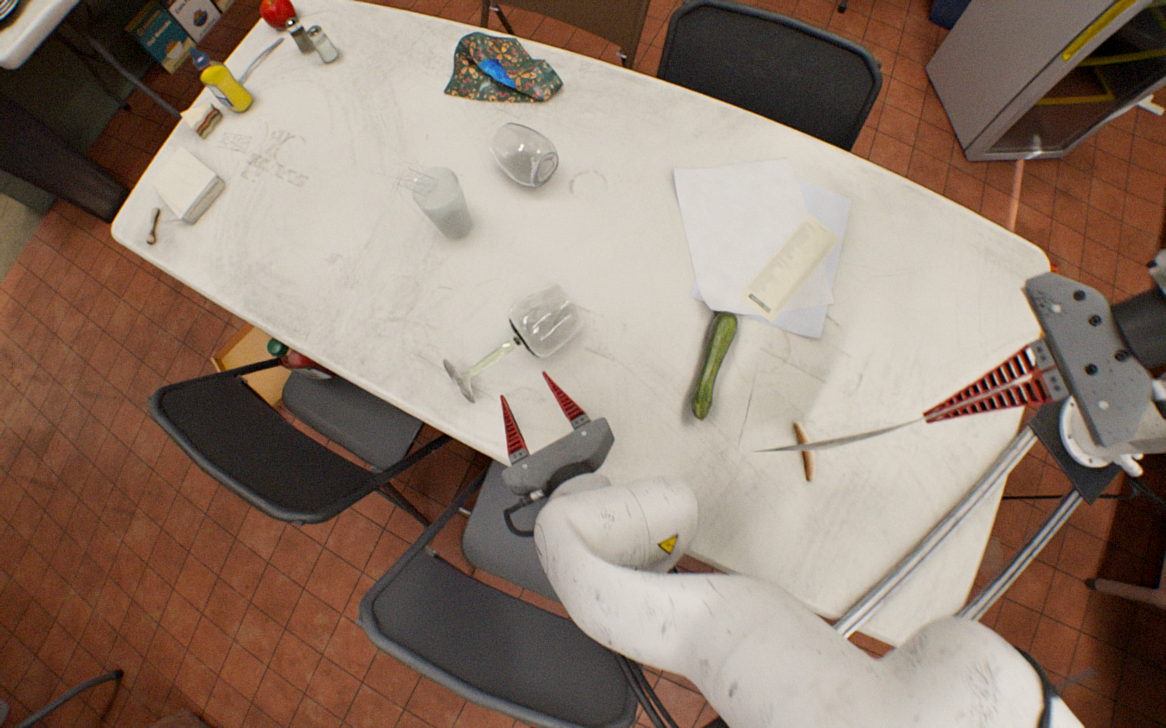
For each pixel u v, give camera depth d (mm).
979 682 196
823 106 980
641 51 1832
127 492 1575
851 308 782
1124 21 1007
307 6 1060
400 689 1365
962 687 196
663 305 808
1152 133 1599
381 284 856
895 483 713
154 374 1676
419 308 840
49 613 1485
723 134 876
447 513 1018
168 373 1671
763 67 980
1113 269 1483
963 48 1488
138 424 1634
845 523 706
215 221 925
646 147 880
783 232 820
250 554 1492
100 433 1641
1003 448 707
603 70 930
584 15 1132
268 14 990
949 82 1604
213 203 937
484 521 1043
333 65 997
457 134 919
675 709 1299
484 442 778
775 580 696
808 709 215
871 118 1693
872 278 791
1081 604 1243
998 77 1370
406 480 1514
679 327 797
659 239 835
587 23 1142
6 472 1639
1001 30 1308
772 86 1000
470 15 1952
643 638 307
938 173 1622
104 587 1496
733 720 249
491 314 827
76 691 1258
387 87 964
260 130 971
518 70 920
